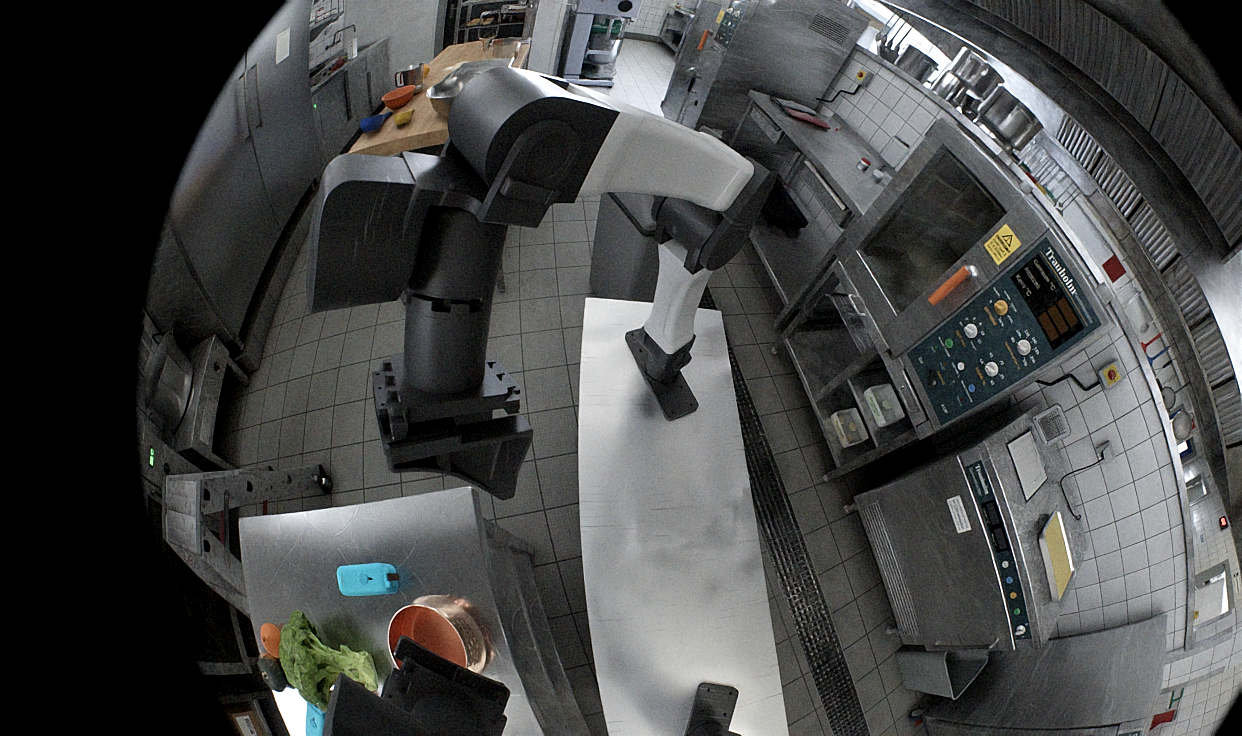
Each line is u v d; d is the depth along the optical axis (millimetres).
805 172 1589
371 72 1158
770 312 2131
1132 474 887
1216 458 1177
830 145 1666
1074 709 574
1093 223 4078
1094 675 648
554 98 109
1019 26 647
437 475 1116
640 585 525
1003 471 952
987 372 886
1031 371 767
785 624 1369
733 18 1421
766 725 472
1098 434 1059
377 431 1056
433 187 106
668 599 530
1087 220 4252
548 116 115
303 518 288
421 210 106
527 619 669
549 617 1074
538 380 1447
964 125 1204
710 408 712
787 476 1691
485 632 373
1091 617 980
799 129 1618
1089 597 1020
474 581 400
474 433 190
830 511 1692
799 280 2055
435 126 715
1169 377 3194
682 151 215
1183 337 1608
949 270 947
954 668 1337
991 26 886
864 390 1532
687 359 621
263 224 576
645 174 209
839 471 1638
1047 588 830
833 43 1595
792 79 1854
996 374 870
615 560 529
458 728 116
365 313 1193
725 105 1964
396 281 117
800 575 1593
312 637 189
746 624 552
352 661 220
